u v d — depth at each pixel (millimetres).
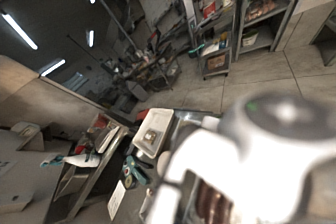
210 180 116
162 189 106
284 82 836
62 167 665
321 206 166
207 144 124
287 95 79
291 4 766
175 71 2099
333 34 783
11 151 586
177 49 3128
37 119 874
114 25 3683
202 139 132
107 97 5278
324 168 186
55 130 985
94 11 2463
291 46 977
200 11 2210
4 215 318
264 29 1254
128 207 395
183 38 3047
